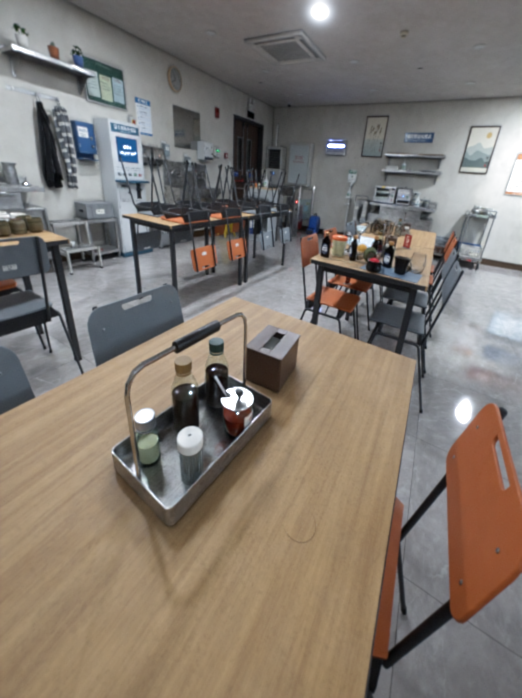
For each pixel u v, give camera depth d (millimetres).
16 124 3374
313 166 7672
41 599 346
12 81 3267
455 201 6257
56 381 1926
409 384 782
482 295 4349
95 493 458
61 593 352
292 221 7032
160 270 4124
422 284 1616
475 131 5778
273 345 770
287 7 3195
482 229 6144
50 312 1785
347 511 466
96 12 3740
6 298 1808
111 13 3723
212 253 2969
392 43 3780
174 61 4934
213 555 397
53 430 556
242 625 339
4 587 353
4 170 3264
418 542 1235
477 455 594
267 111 7586
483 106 5629
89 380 689
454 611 458
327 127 7221
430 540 1246
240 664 312
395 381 789
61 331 2478
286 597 364
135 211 4542
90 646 316
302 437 592
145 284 3601
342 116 6973
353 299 2300
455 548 527
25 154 3502
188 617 341
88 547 394
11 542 393
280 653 322
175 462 513
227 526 431
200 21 3678
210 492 475
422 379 2297
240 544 412
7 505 433
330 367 822
